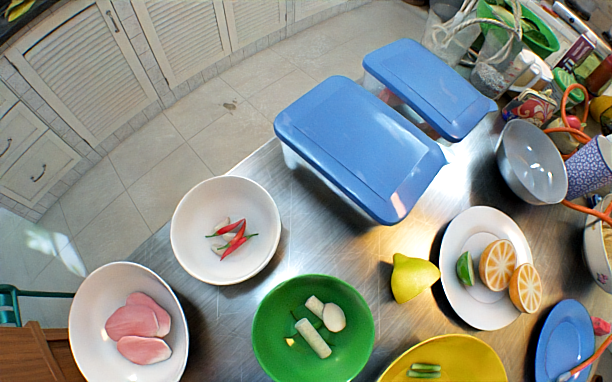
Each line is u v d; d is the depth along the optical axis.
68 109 0.885
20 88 0.637
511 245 0.282
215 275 0.264
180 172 1.219
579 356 0.245
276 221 0.267
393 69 0.323
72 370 0.221
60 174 1.049
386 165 0.265
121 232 1.088
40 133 0.830
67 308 0.922
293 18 1.526
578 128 0.354
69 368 0.219
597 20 1.055
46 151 0.913
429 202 0.342
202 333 0.267
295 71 1.506
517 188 0.309
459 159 0.372
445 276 0.289
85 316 0.224
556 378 0.234
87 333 0.220
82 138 1.054
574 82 0.386
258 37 1.461
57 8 0.566
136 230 1.097
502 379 0.198
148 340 0.232
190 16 1.043
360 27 1.740
